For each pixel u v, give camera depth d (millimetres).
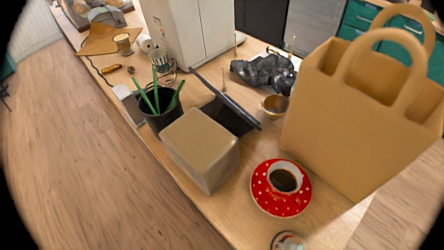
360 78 443
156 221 1305
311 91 388
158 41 864
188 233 1251
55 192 1443
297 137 503
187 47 762
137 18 1283
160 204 1381
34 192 1436
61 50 2980
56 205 1373
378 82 421
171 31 720
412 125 273
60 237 1218
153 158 1625
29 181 1500
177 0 629
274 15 2210
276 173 497
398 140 305
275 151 590
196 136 467
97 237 1234
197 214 1329
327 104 377
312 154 494
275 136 624
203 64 892
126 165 1592
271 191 460
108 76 876
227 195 513
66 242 1199
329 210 473
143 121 687
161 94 619
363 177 411
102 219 1314
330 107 375
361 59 419
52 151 1704
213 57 891
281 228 455
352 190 455
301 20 1977
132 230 1268
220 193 517
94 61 970
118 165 1594
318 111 403
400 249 1071
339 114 365
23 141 1793
